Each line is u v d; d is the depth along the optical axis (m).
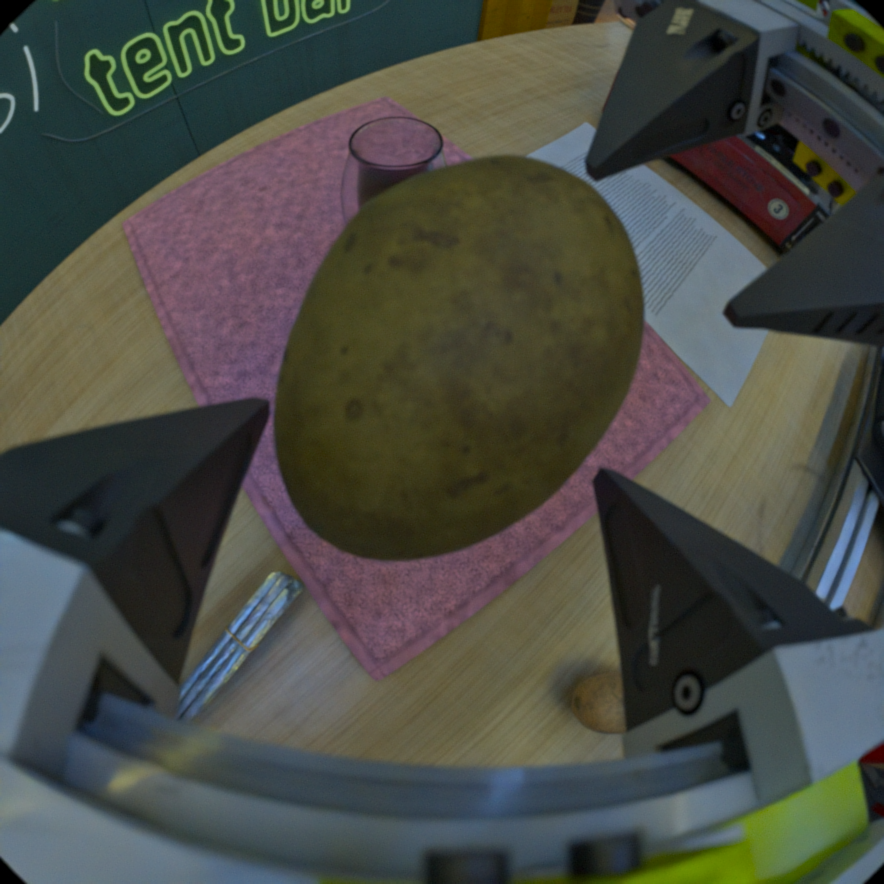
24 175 0.511
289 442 0.074
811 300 0.062
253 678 0.231
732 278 0.357
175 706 0.054
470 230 0.059
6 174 0.469
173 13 0.484
